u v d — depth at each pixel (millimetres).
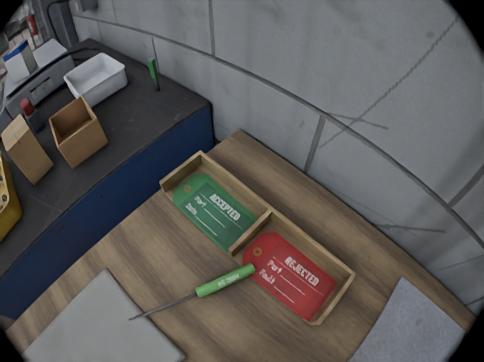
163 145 437
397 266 298
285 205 361
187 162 367
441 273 270
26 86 434
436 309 244
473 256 205
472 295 222
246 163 404
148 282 296
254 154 414
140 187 452
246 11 271
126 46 585
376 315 261
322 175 374
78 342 233
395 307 260
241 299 287
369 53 200
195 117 458
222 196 360
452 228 224
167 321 268
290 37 257
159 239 331
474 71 118
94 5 536
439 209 232
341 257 313
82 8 510
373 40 187
